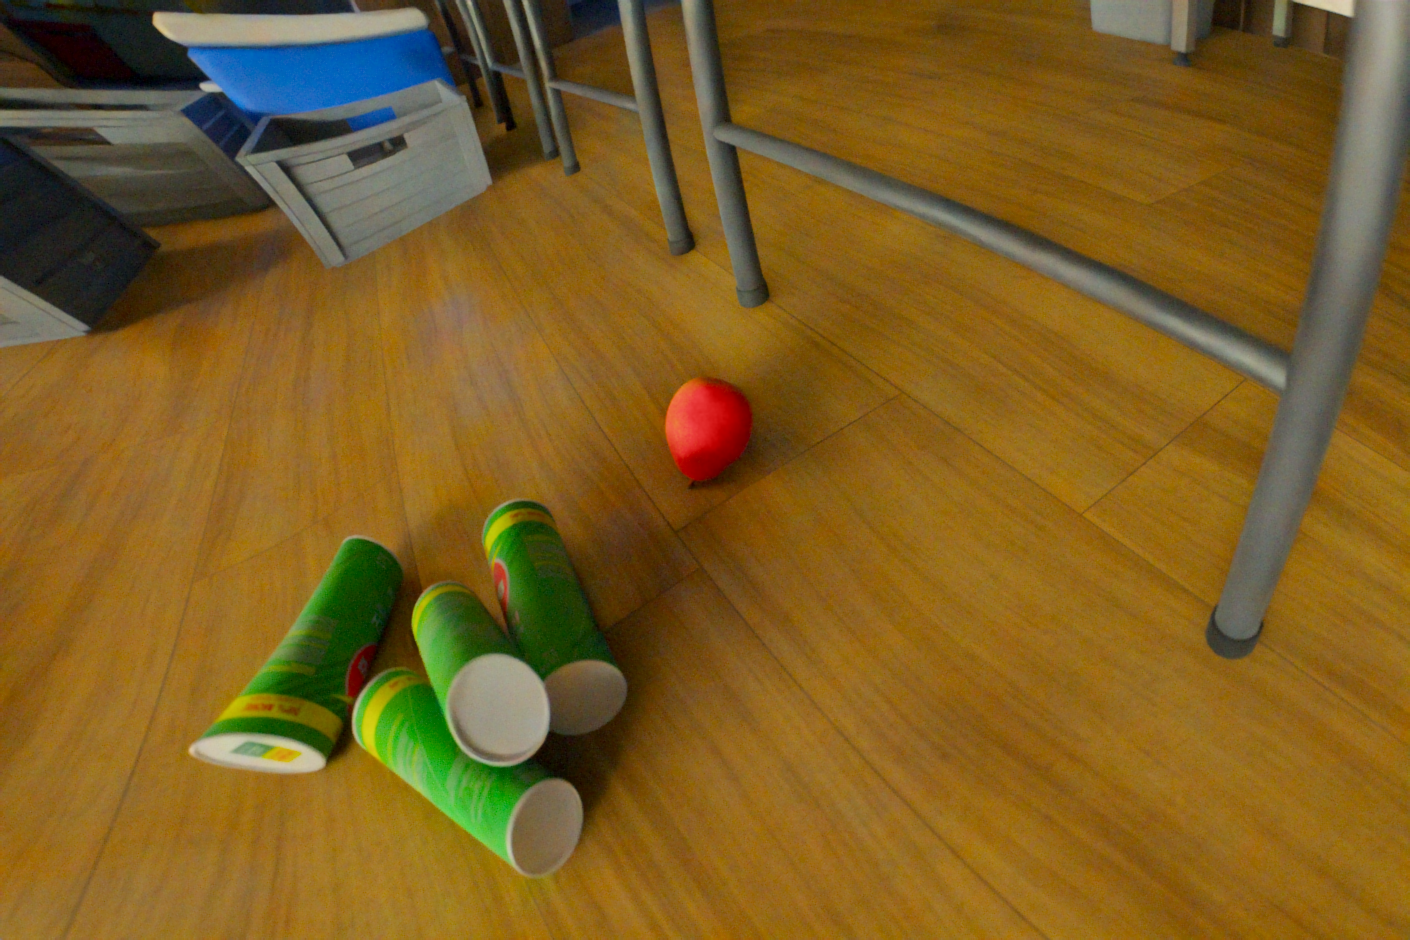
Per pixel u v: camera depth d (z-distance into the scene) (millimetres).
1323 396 308
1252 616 423
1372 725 409
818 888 358
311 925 317
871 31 1854
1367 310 278
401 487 597
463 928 318
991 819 388
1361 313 277
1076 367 670
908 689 449
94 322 913
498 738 330
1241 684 439
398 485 600
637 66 698
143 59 4002
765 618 489
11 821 371
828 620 487
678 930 334
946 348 698
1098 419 619
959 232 446
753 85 1497
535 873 328
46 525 577
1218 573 502
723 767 410
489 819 313
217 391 767
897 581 509
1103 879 359
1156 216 890
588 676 403
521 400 683
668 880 356
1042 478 573
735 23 2305
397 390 727
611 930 329
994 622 482
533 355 743
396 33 1603
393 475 611
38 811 374
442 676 322
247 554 535
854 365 686
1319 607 476
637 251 903
